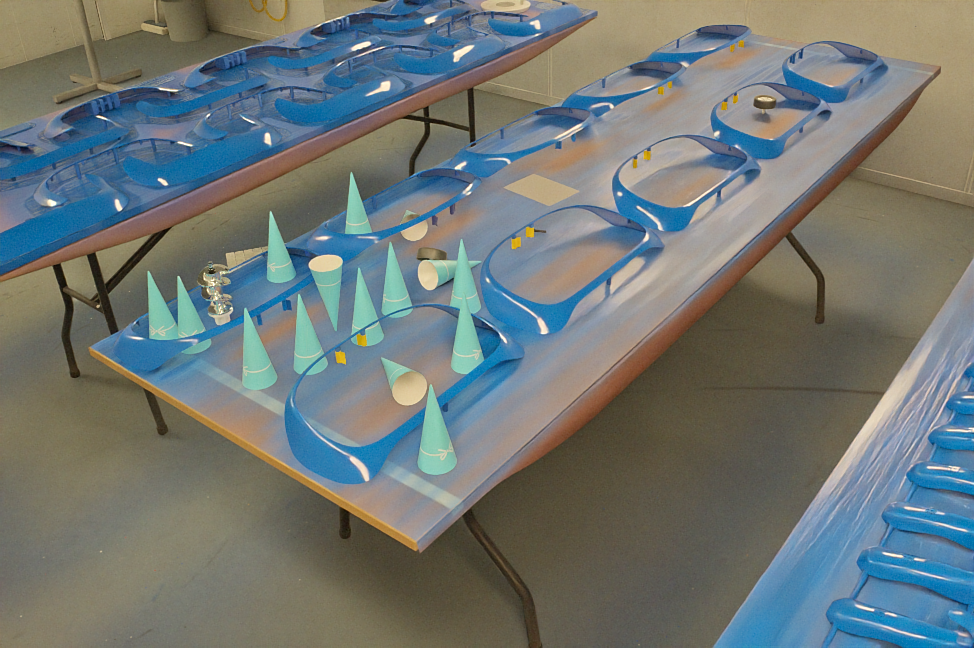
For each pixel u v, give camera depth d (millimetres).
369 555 2251
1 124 4901
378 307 1765
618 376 1604
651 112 2577
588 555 2227
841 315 3064
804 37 3832
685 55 2852
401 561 2231
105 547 2297
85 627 2088
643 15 4250
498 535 2292
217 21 6234
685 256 1889
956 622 1109
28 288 3403
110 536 2328
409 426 1420
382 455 1376
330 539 2299
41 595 2170
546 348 1632
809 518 1267
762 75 2813
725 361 2870
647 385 2782
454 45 3174
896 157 3815
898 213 3667
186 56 5794
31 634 2074
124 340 1650
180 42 6068
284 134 2534
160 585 2189
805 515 1272
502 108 4795
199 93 2855
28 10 5736
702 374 2819
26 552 2288
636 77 2830
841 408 2657
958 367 1542
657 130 2464
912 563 1136
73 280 3441
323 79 2858
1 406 2800
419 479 1362
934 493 1296
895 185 3860
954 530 1183
